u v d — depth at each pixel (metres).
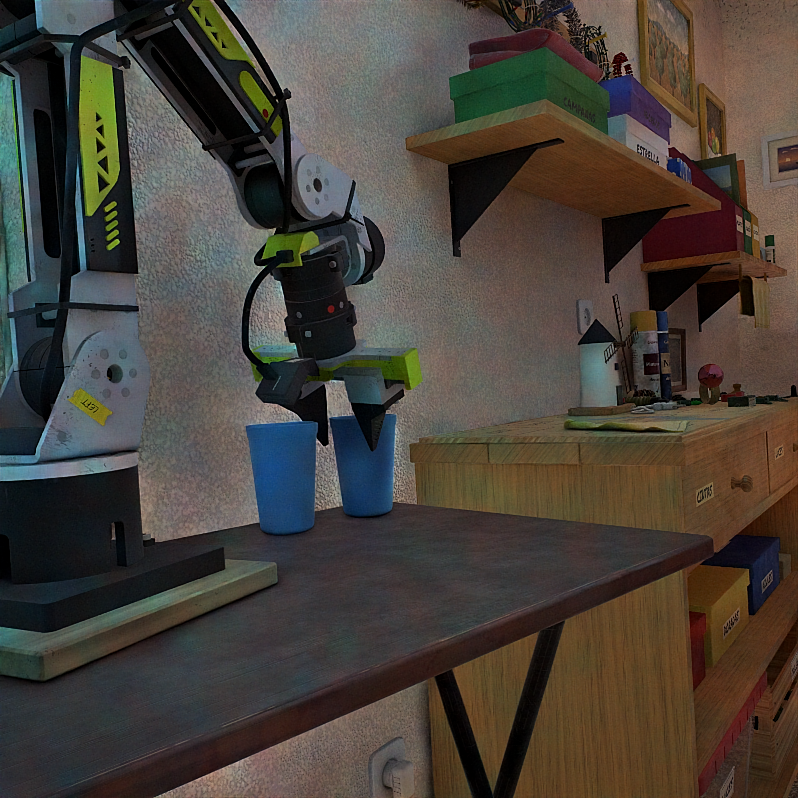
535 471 1.124
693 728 1.024
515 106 1.217
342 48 1.163
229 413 0.899
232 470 0.899
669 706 1.030
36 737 0.321
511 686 1.164
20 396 0.512
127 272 0.514
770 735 1.512
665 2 2.446
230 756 0.321
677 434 1.019
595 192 1.679
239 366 0.914
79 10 0.496
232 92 0.606
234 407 0.905
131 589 0.459
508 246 1.565
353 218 0.706
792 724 1.652
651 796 1.050
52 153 0.541
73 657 0.394
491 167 1.351
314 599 0.501
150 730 0.321
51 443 0.462
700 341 2.666
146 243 0.816
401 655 0.392
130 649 0.424
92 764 0.294
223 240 0.902
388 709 1.191
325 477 1.028
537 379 1.647
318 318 0.712
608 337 1.548
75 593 0.428
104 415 0.492
